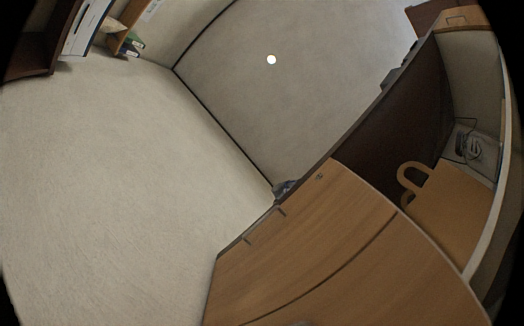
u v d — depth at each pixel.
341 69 1.693
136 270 0.284
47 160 0.137
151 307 0.255
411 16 0.676
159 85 1.067
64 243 0.136
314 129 1.969
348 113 1.889
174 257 0.415
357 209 0.234
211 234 0.633
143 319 0.218
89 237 0.209
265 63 1.699
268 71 1.733
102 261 0.213
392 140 0.395
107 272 0.211
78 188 0.227
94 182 0.286
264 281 0.292
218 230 0.689
